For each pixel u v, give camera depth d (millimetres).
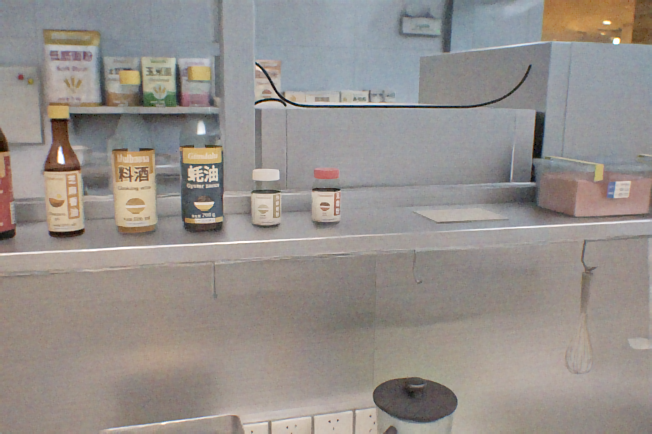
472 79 1713
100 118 3538
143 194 1016
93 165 3454
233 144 1226
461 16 3925
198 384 1278
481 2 4022
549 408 1538
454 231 1096
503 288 1433
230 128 1218
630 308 1546
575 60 1401
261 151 1250
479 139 1374
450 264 1383
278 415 1316
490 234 1117
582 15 6971
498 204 1356
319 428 1329
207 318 1256
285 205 1240
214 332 1266
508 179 1413
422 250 1265
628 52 1434
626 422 1615
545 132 1416
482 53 1657
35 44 3376
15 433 1197
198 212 1043
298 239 1021
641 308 1555
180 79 3477
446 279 1388
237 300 1266
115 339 1214
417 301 1379
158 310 1226
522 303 1455
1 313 1148
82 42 3240
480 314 1430
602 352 1549
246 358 1296
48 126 3473
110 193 3632
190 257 978
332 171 1106
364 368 1376
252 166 1245
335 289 1320
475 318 1428
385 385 1202
